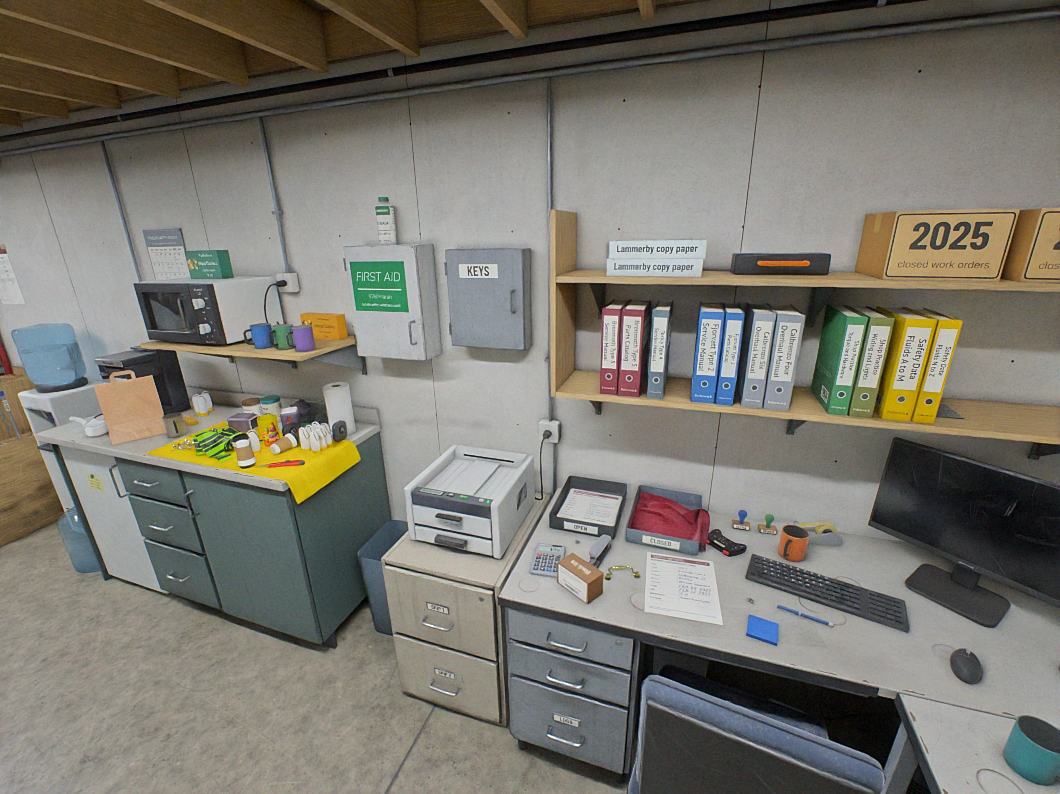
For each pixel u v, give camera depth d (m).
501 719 1.768
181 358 2.637
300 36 1.634
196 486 1.970
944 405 1.408
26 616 2.342
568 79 1.550
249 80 1.939
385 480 2.398
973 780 0.912
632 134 1.541
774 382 1.389
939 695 1.085
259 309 2.124
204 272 2.098
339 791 1.577
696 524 1.749
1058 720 1.017
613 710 1.425
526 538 1.796
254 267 2.250
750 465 1.765
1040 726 0.931
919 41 1.241
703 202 1.536
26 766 1.655
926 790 1.400
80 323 2.847
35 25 1.555
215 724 1.804
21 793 1.571
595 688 1.420
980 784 0.905
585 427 1.941
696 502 1.856
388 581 1.695
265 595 2.061
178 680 1.990
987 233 1.115
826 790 0.799
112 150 2.313
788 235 1.487
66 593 2.497
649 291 1.683
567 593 1.433
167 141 2.181
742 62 1.383
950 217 1.130
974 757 0.953
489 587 1.566
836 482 1.681
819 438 1.652
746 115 1.422
